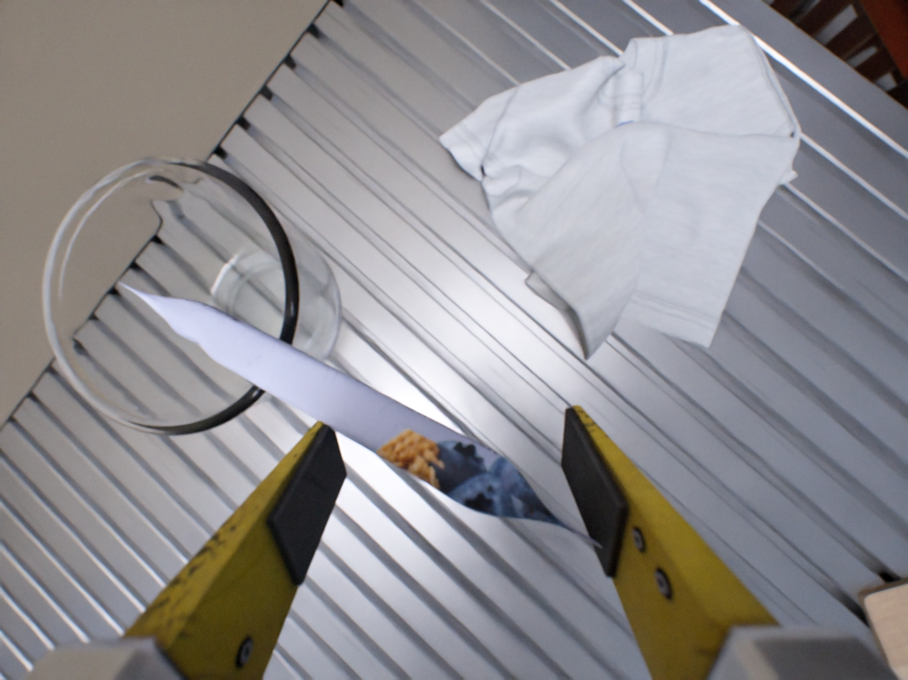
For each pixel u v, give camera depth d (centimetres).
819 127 24.6
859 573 24.8
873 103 24.2
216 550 5.4
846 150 24.4
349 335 28.5
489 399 28.4
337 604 30.0
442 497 27.9
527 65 26.6
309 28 70.9
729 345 25.5
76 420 31.3
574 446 8.2
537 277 25.4
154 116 24.4
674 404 25.9
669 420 26.0
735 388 26.6
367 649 28.8
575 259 24.2
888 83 103.9
